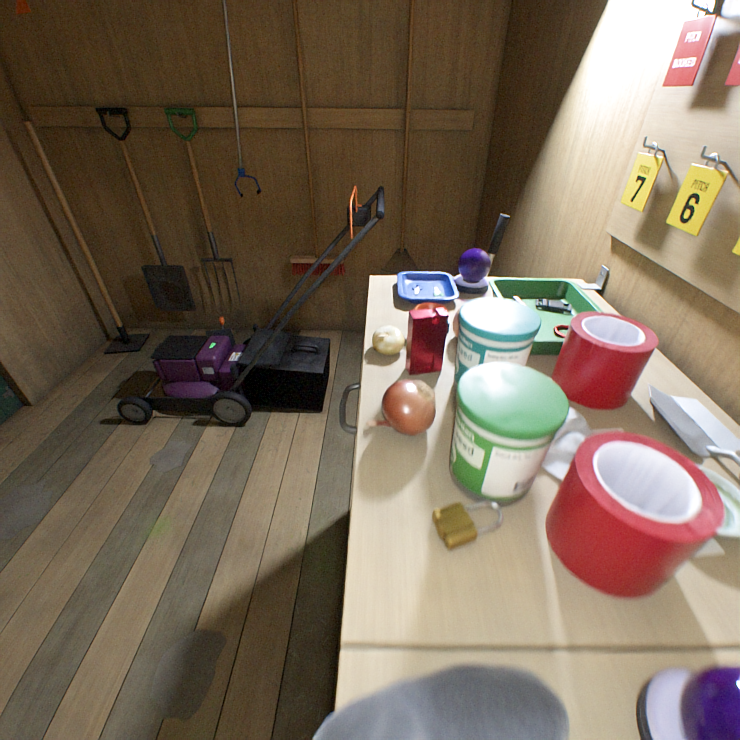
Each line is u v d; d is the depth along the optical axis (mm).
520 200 1424
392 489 431
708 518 290
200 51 1641
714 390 583
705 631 316
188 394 1748
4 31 1587
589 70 949
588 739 261
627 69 800
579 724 268
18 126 1753
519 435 334
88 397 1913
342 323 2451
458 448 401
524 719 243
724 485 414
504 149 1616
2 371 1727
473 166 1899
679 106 640
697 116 603
